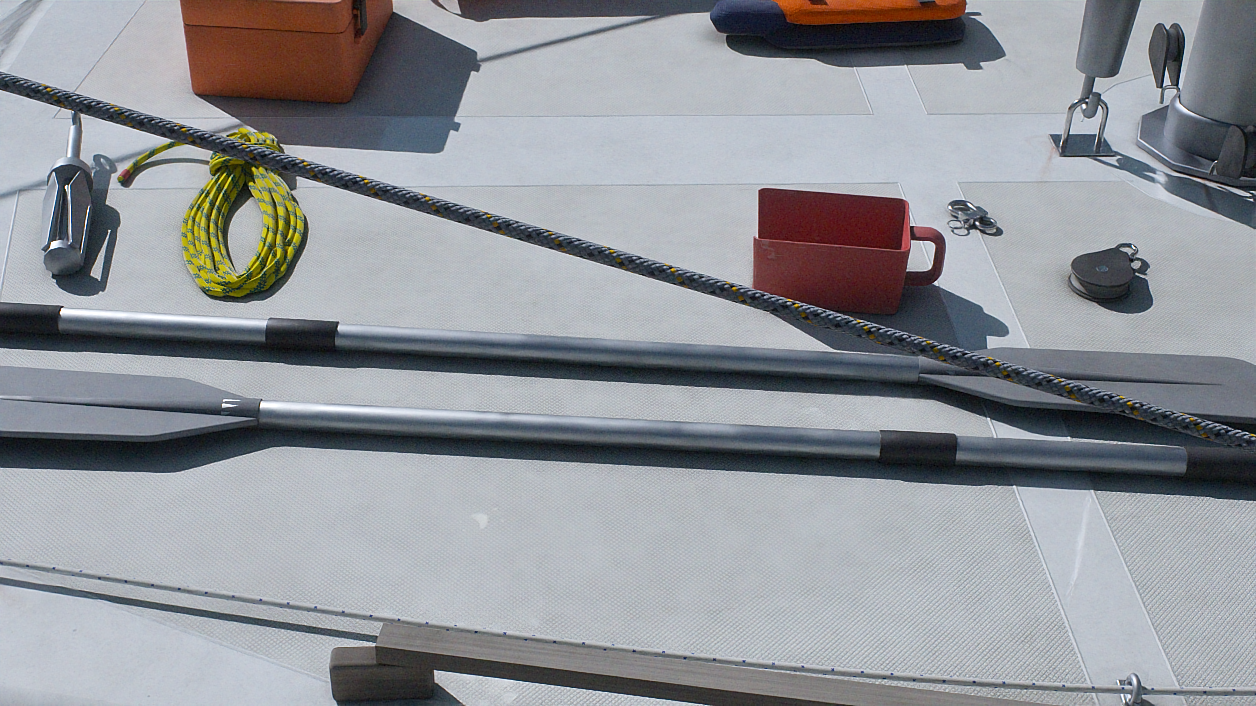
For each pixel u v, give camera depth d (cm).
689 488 173.9
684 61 256.6
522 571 163.1
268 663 152.3
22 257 206.9
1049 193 226.1
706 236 214.9
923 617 159.3
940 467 177.8
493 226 104.6
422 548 165.4
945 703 140.9
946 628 158.1
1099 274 205.1
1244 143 217.6
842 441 176.5
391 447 178.2
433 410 178.6
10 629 155.0
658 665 143.6
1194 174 230.8
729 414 184.4
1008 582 163.5
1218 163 225.8
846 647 155.8
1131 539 169.1
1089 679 153.1
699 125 239.7
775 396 187.3
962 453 176.1
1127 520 171.5
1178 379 188.7
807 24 259.1
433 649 144.5
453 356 191.1
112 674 150.8
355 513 169.4
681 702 149.7
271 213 213.7
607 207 220.2
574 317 199.1
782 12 259.5
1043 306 203.5
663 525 169.1
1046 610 160.4
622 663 143.7
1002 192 226.1
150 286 202.3
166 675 150.8
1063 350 194.1
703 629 157.2
